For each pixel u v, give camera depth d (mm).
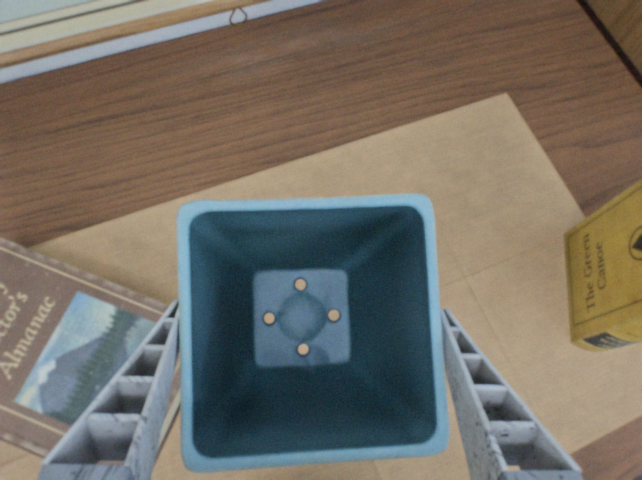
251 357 245
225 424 194
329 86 604
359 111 595
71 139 549
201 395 177
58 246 500
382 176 561
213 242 207
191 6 552
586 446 479
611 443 482
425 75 623
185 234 168
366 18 649
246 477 440
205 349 188
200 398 175
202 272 188
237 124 574
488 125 599
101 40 536
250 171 554
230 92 589
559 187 577
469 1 676
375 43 635
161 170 545
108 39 538
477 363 164
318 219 190
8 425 394
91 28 527
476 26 660
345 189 551
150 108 572
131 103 572
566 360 504
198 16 559
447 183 565
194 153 556
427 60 632
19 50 513
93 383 411
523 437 141
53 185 528
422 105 606
